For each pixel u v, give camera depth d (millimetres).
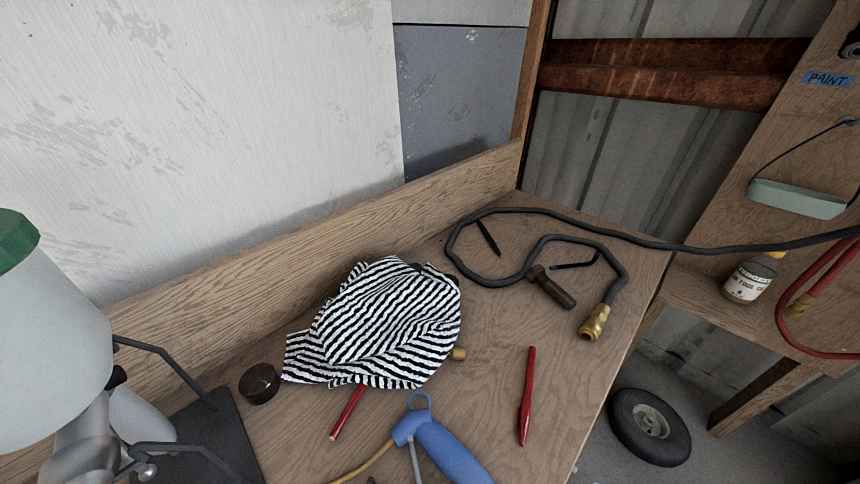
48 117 272
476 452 325
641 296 516
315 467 316
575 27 1019
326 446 332
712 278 854
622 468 991
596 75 881
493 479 305
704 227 824
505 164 788
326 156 490
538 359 419
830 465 979
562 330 460
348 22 434
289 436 341
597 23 971
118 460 180
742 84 677
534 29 913
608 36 961
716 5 770
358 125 511
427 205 614
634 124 1012
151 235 362
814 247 684
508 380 394
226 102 366
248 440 335
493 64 788
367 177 568
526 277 549
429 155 755
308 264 457
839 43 552
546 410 361
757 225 742
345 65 455
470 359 421
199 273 353
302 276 458
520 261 604
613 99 1047
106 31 277
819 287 651
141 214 348
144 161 332
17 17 241
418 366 381
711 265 848
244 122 388
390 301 435
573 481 965
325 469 314
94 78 283
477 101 804
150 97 316
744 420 966
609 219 1202
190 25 317
